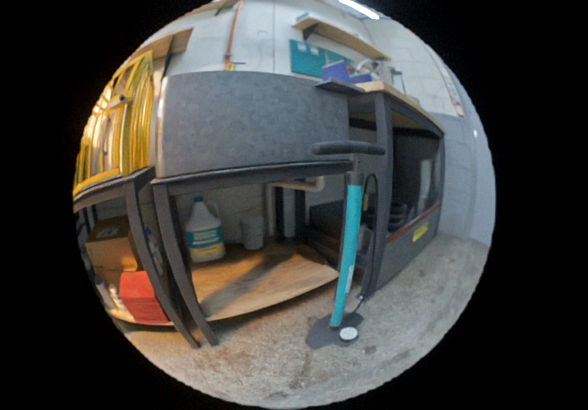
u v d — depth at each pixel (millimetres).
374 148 482
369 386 221
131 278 447
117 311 323
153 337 435
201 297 605
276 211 1171
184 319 636
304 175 561
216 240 868
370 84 563
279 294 652
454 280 640
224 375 366
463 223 1021
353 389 247
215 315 524
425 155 1355
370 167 1545
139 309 370
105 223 572
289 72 1035
